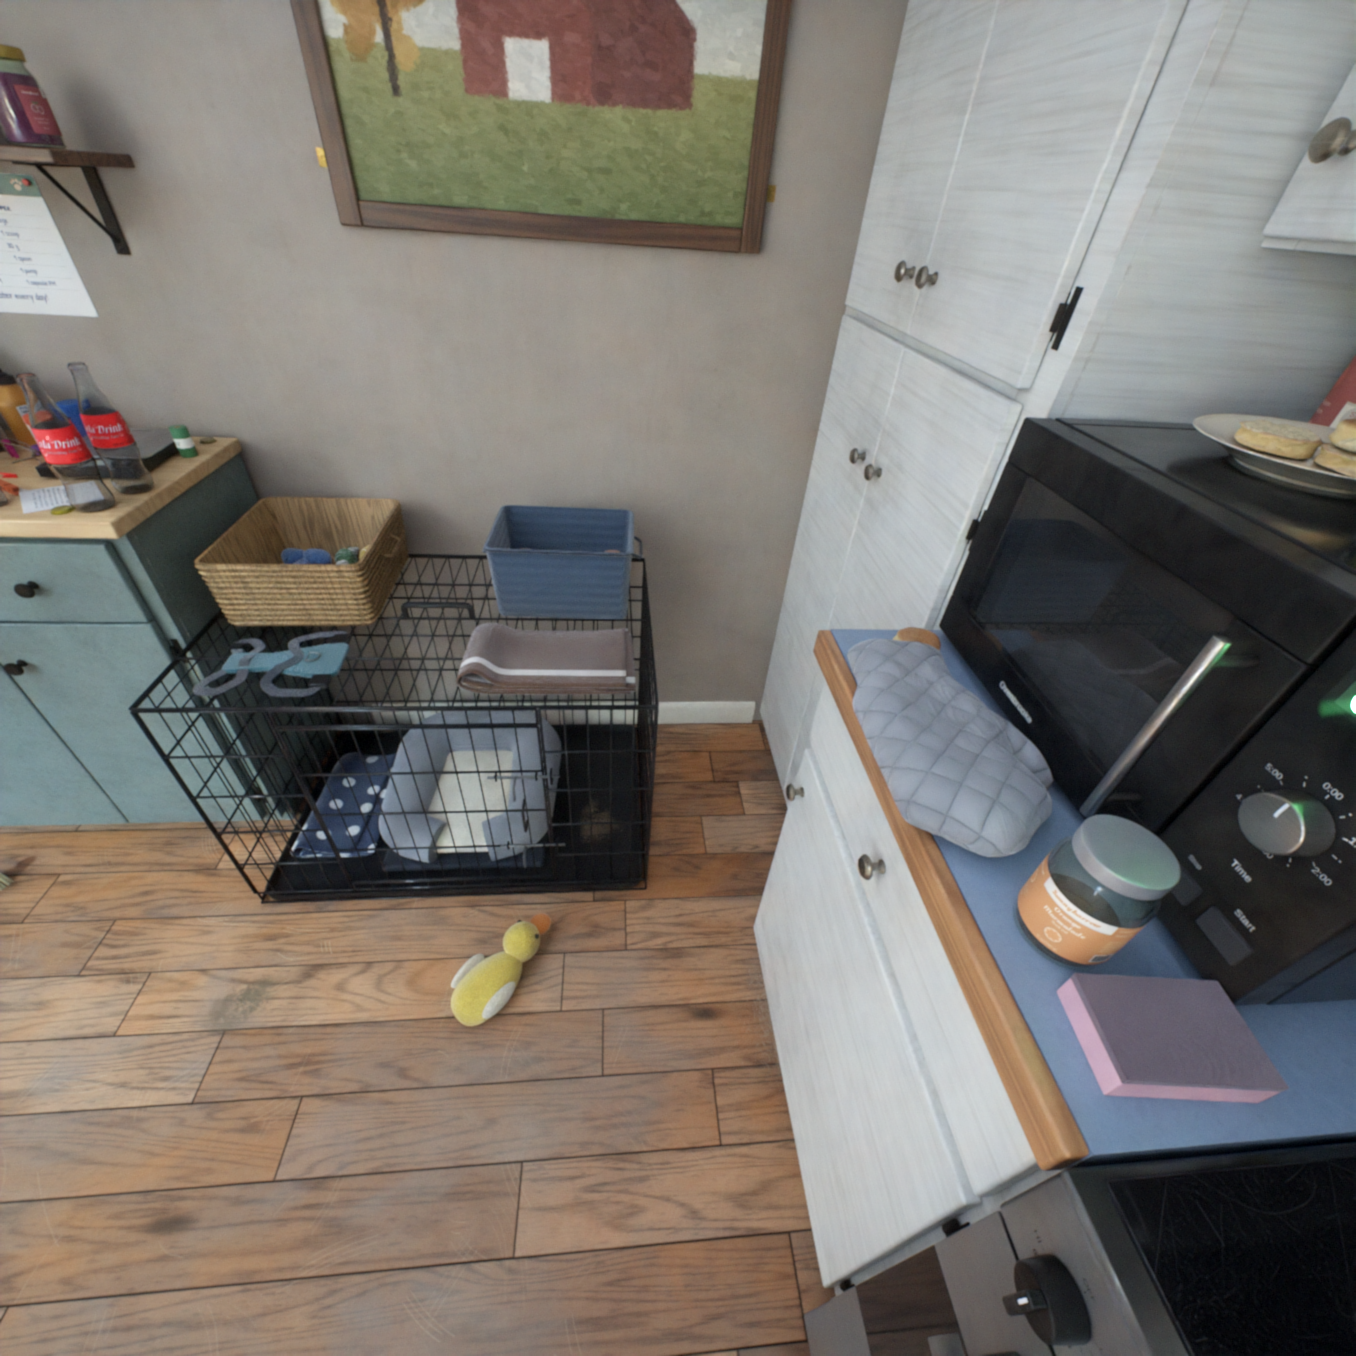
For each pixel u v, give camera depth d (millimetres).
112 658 1166
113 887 1440
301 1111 1121
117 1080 1141
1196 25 508
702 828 1682
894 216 1007
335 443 1377
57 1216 991
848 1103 803
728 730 1997
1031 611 669
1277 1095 420
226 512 1307
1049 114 651
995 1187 501
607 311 1254
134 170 1062
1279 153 548
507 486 1471
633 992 1325
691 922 1461
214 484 1268
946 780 560
